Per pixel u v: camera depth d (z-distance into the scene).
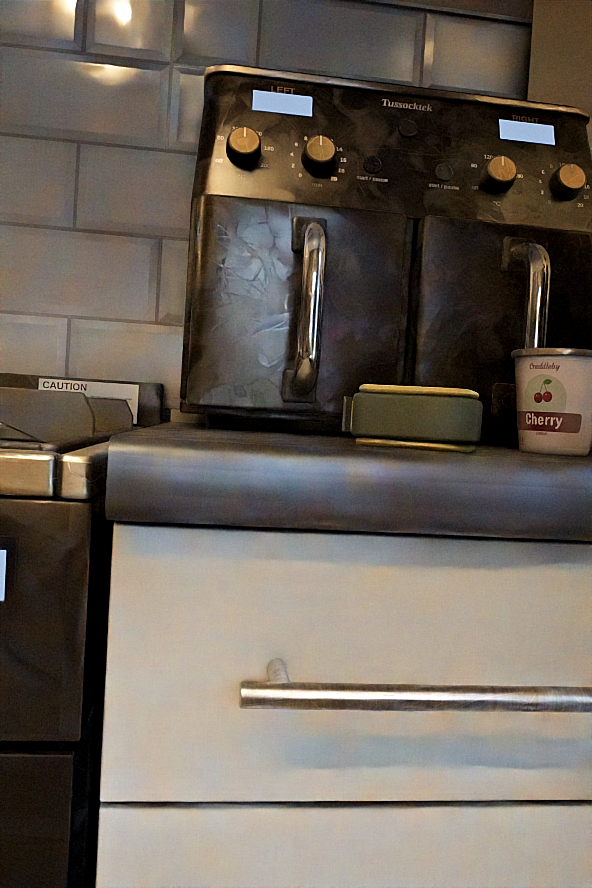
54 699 0.361
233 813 0.382
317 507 0.358
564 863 0.406
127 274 0.936
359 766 0.389
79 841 0.418
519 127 0.683
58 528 0.358
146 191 0.934
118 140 0.929
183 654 0.375
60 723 0.362
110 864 0.375
